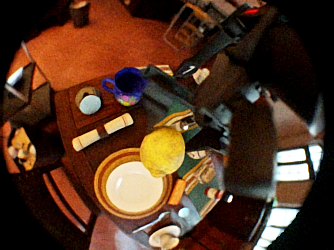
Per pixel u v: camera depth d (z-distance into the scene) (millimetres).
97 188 230
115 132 307
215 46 243
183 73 286
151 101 83
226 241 624
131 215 247
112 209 227
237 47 59
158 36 1663
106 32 1135
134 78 308
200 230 1086
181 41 1964
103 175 252
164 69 464
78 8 469
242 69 57
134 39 1359
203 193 408
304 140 876
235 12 109
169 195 334
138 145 333
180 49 1707
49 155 396
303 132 1032
